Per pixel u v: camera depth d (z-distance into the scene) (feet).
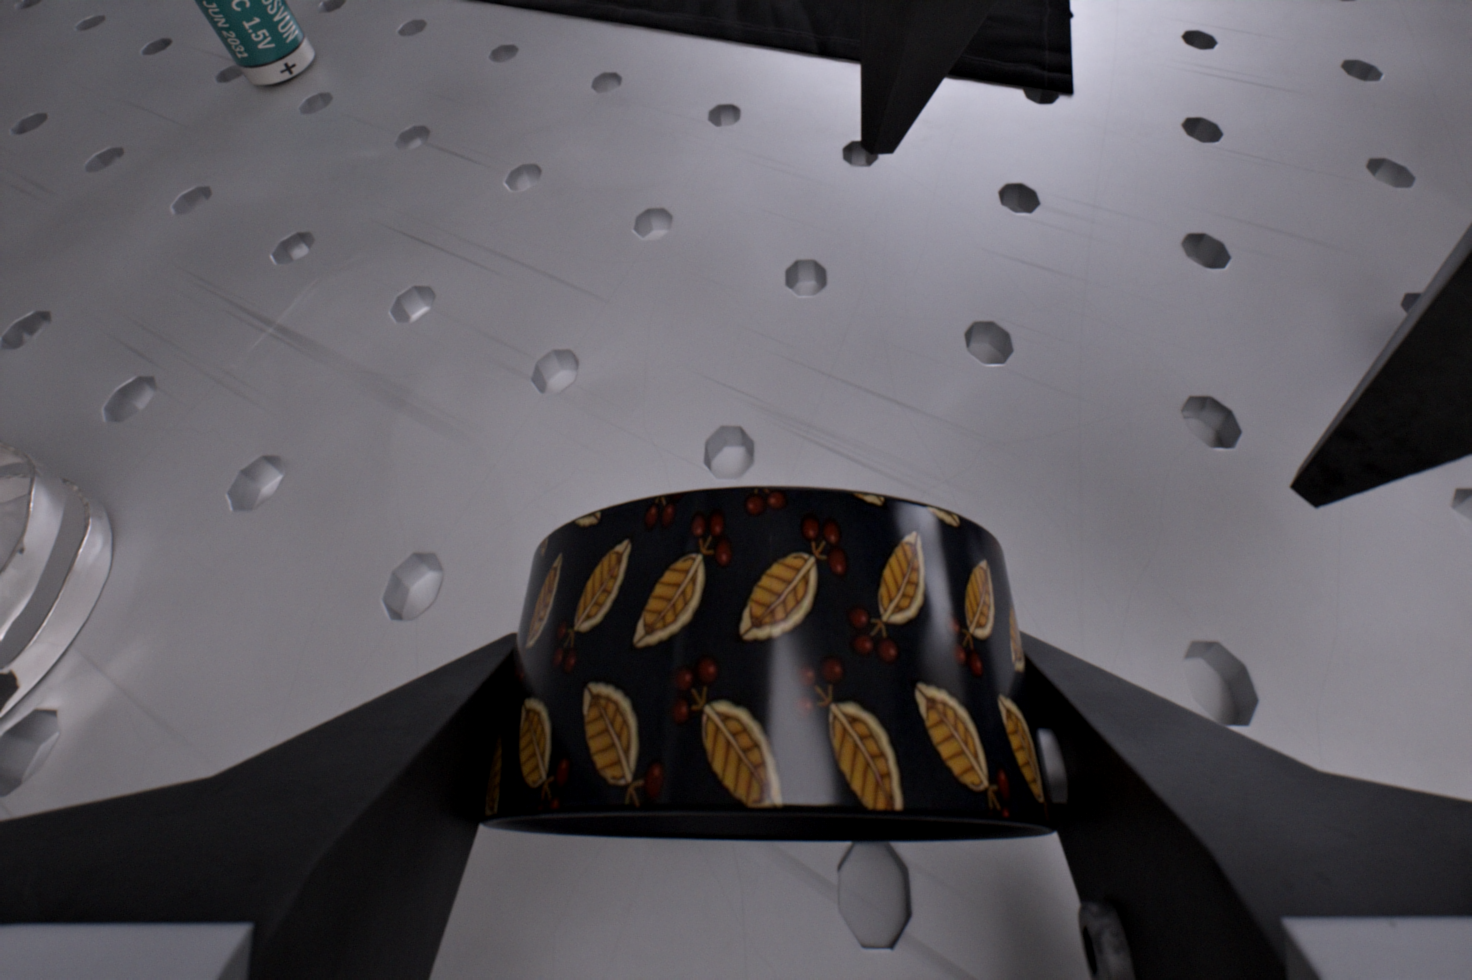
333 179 0.848
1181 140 0.809
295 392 0.648
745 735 0.223
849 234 0.740
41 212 0.838
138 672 0.499
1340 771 0.425
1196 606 0.489
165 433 0.627
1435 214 0.713
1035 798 0.243
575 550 0.290
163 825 0.194
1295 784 0.211
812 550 0.259
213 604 0.527
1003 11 1.009
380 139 0.895
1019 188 0.783
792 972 0.381
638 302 0.696
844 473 0.567
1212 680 0.488
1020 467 0.562
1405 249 0.686
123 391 0.667
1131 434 0.575
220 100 0.975
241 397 0.648
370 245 0.770
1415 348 0.212
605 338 0.669
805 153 0.831
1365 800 0.203
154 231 0.804
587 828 0.328
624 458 0.586
